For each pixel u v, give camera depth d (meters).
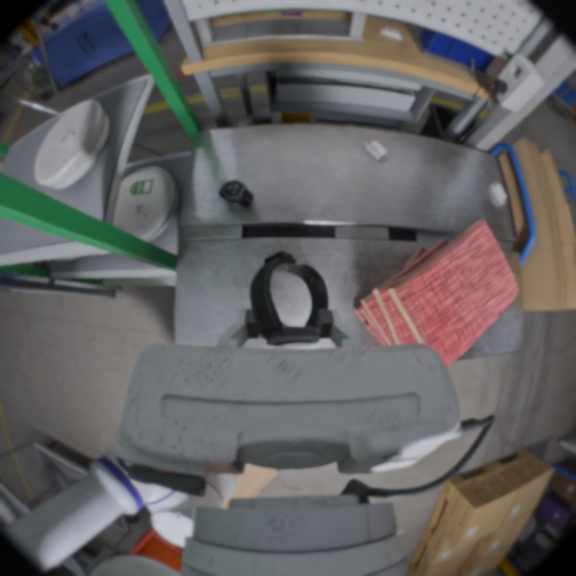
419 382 0.133
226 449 0.104
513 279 0.294
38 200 0.185
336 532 0.055
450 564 0.815
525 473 0.847
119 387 1.290
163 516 0.407
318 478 1.205
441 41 0.356
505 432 1.155
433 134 0.957
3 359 1.355
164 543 0.834
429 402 0.121
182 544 0.397
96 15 0.816
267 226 0.567
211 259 0.543
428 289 0.300
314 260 0.534
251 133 0.564
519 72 0.256
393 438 0.098
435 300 0.298
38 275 0.705
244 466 0.125
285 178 0.551
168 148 1.394
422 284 0.301
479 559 0.692
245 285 0.536
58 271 0.772
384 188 0.540
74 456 1.261
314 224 0.549
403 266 0.495
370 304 0.396
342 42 0.432
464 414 1.193
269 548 0.051
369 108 0.696
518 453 1.087
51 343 1.334
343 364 0.146
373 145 0.530
